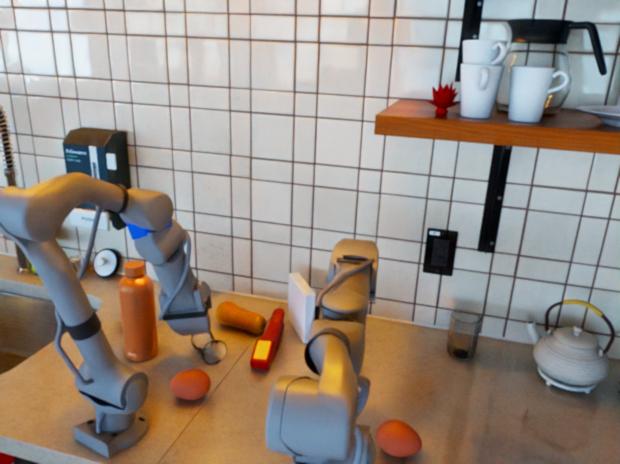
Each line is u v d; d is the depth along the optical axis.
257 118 1.291
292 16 1.189
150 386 1.071
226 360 1.168
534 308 1.255
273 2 1.190
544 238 1.195
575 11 1.035
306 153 1.286
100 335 0.838
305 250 1.374
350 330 0.666
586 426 1.007
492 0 1.069
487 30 1.089
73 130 1.372
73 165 1.367
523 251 1.218
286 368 1.148
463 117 0.921
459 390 1.098
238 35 1.237
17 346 1.566
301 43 1.203
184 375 1.017
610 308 1.205
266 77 1.251
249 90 1.274
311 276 1.394
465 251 1.256
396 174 1.241
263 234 1.393
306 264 1.387
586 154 1.114
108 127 1.417
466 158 1.185
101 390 0.875
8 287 1.509
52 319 1.492
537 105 0.872
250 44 1.238
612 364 1.212
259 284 1.448
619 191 1.120
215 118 1.322
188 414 0.996
